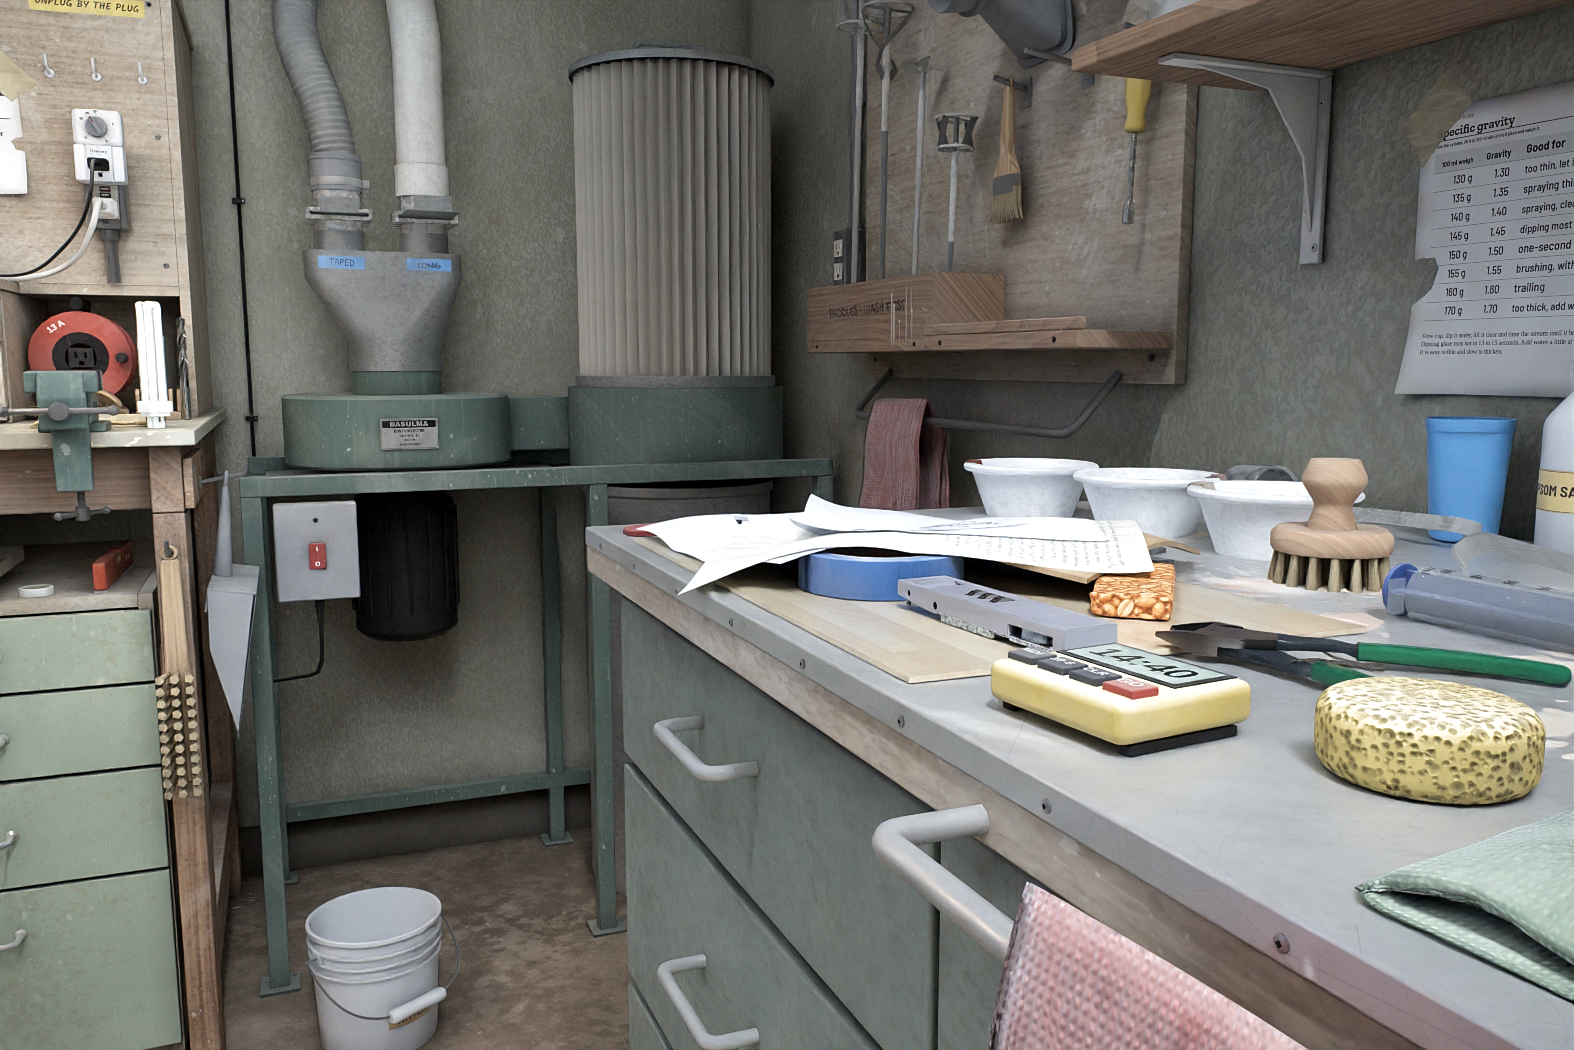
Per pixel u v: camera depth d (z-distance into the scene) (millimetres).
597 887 2174
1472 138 1033
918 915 579
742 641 716
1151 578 721
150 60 1816
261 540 1878
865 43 2077
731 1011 852
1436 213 1069
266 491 1872
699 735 888
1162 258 1379
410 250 2100
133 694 1618
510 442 2294
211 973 1669
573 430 2263
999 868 509
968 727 488
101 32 1788
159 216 1846
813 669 616
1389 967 295
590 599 2106
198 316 2027
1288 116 1160
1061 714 472
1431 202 1073
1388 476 1131
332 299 2041
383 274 2062
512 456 2442
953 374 1824
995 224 1696
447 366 2436
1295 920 322
